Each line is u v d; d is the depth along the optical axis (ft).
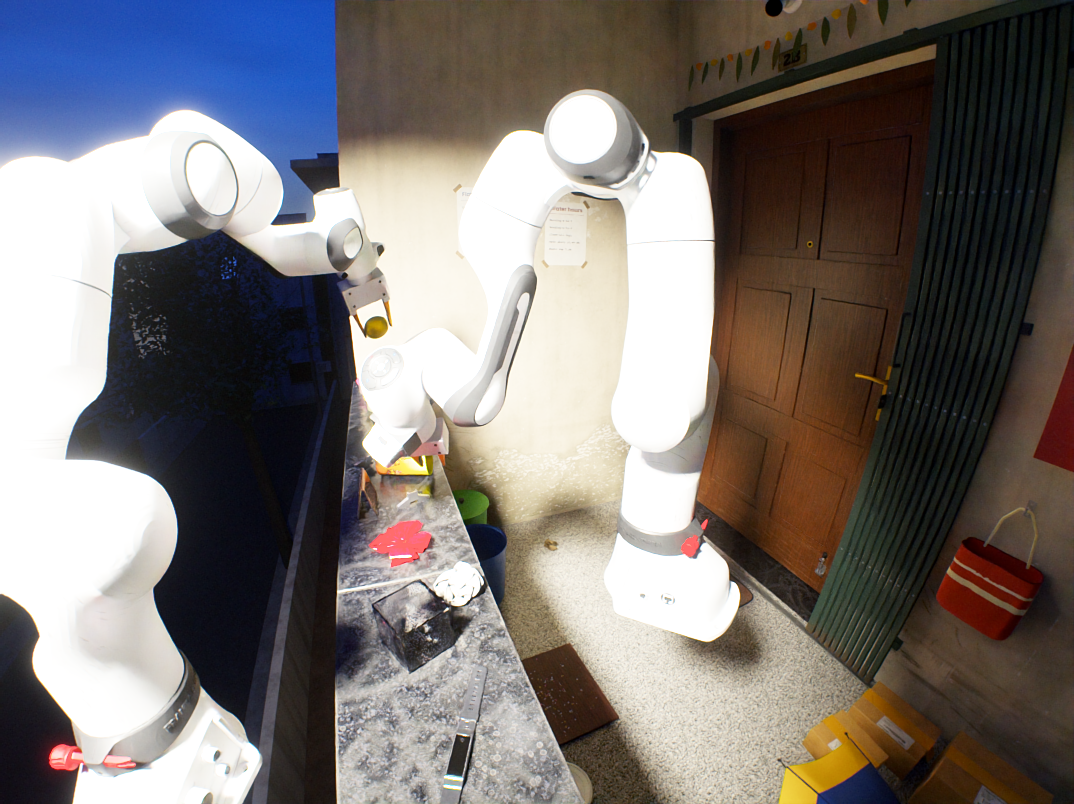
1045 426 2.426
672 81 6.055
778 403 6.141
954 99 2.709
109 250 0.920
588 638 5.176
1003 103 2.387
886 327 4.401
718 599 1.880
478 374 1.963
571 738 3.849
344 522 2.717
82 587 0.684
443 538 2.601
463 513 6.219
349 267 2.648
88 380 0.864
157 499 0.865
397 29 4.555
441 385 2.039
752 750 3.593
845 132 4.357
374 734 1.387
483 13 4.827
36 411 0.779
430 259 5.721
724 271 6.786
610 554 6.791
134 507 0.789
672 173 1.466
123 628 0.850
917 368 3.486
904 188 3.883
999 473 2.962
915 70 3.259
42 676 0.753
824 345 5.241
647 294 1.626
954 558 3.164
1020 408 2.774
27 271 0.716
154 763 0.906
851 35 3.399
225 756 1.137
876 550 4.019
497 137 5.482
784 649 4.757
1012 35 2.182
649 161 1.475
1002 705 2.828
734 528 7.292
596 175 1.436
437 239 5.667
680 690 4.366
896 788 2.969
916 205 3.794
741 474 7.014
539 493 7.629
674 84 6.083
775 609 5.418
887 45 3.056
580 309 6.784
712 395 1.775
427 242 5.631
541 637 5.204
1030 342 2.654
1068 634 2.400
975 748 2.733
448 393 2.019
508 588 6.071
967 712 3.122
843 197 4.598
